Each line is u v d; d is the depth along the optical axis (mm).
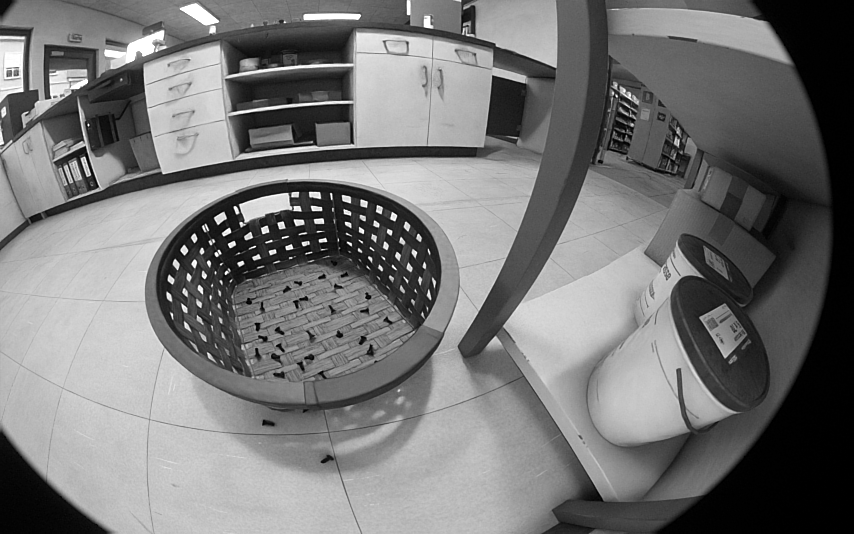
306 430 206
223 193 937
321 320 389
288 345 336
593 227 699
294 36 940
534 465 129
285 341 342
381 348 341
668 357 75
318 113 1662
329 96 1158
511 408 227
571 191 150
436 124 1322
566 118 126
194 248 319
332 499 110
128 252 510
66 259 404
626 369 119
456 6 1096
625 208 889
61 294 269
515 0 1443
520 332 260
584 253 558
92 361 174
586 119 114
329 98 1181
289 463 154
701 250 150
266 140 1214
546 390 180
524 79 1969
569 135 128
